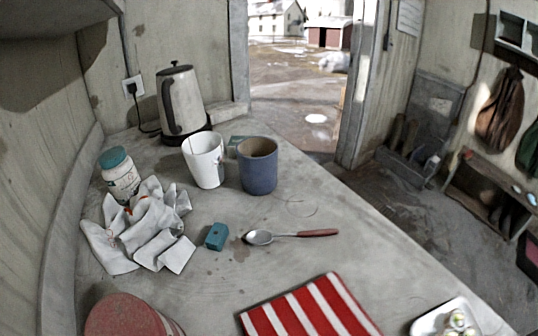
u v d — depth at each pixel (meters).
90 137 0.481
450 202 1.588
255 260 0.297
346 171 1.963
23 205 0.139
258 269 0.285
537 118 0.811
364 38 1.280
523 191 1.007
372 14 1.128
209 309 0.227
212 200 0.397
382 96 1.668
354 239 0.330
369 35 1.234
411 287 0.247
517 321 0.517
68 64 0.349
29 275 0.103
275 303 0.233
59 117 0.307
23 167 0.154
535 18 0.454
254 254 0.306
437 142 1.859
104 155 0.320
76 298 0.178
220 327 0.208
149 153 0.534
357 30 1.282
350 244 0.322
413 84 1.879
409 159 1.905
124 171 0.335
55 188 0.253
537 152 0.844
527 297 0.612
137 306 0.147
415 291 0.240
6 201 0.098
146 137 0.616
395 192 1.721
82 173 0.380
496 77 1.076
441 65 1.534
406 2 1.186
